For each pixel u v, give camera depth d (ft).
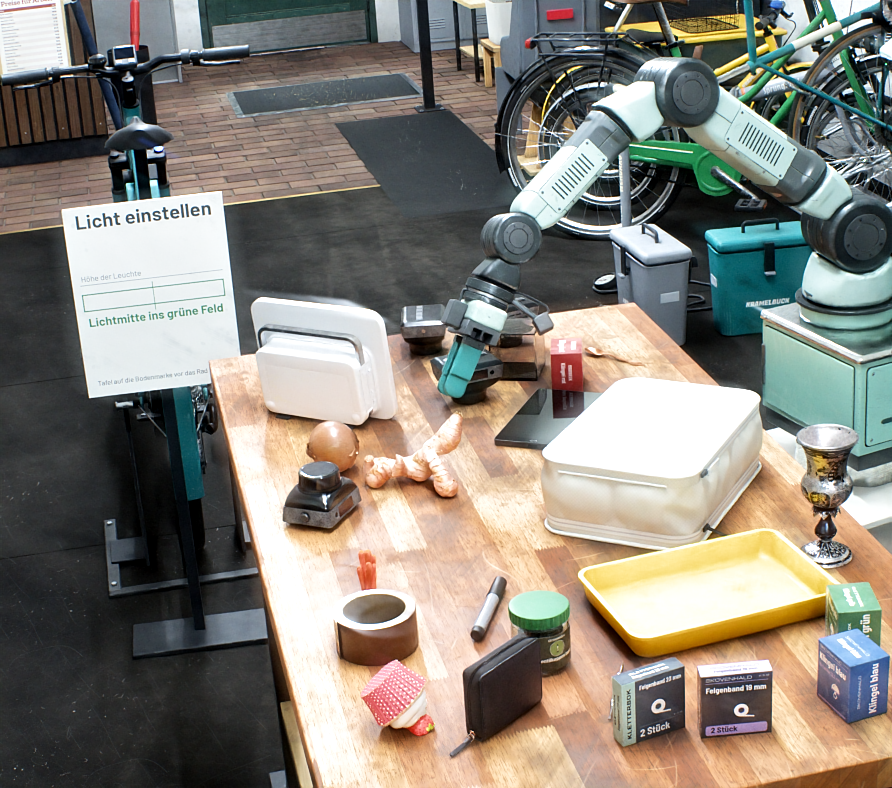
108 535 13.895
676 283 16.874
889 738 5.677
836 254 8.340
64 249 22.036
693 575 6.850
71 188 25.072
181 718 11.292
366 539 7.379
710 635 6.315
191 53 15.316
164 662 11.999
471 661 6.366
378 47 34.101
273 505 7.764
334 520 7.470
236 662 11.940
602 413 7.560
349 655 6.406
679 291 16.917
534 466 7.968
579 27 23.056
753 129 8.073
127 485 14.905
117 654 12.144
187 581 13.064
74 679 11.848
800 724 5.804
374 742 5.898
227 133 27.715
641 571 6.810
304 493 7.498
